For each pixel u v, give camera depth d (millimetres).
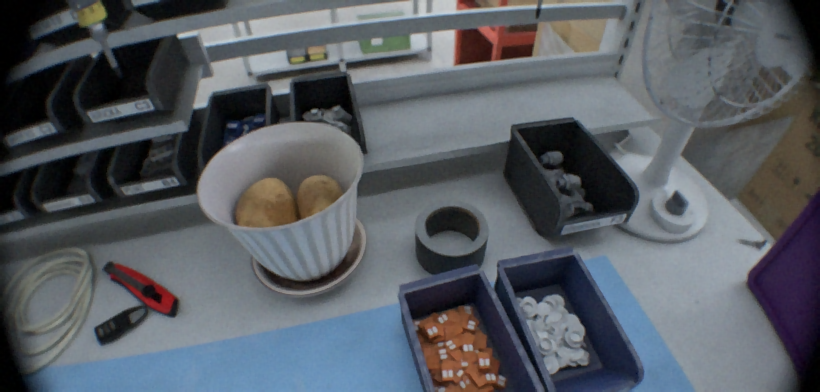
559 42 1292
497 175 665
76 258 537
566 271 470
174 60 504
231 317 479
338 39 622
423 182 656
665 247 544
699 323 454
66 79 432
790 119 945
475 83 726
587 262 527
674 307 473
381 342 452
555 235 503
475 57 2199
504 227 579
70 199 489
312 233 396
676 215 540
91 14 291
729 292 484
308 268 448
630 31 718
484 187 644
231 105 618
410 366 431
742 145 970
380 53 2975
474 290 457
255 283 516
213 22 389
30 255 550
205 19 384
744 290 484
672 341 440
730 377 401
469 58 2195
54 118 404
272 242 387
